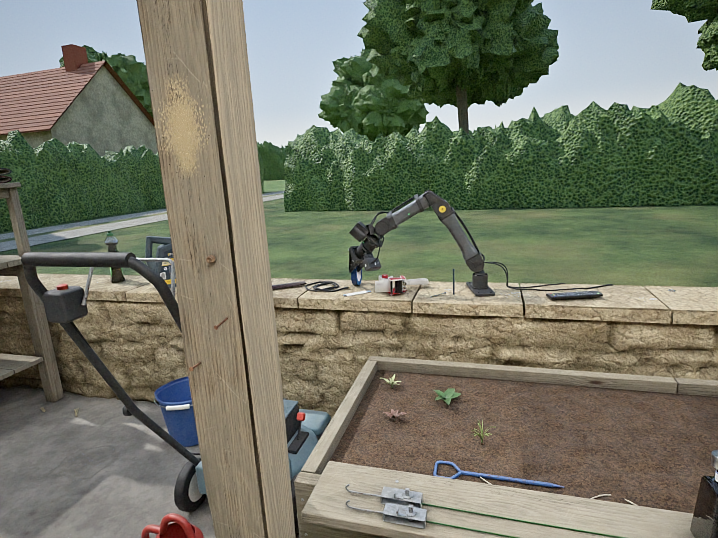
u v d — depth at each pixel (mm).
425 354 1793
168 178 691
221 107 653
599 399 1419
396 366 1686
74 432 2063
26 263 901
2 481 1748
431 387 1555
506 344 1698
